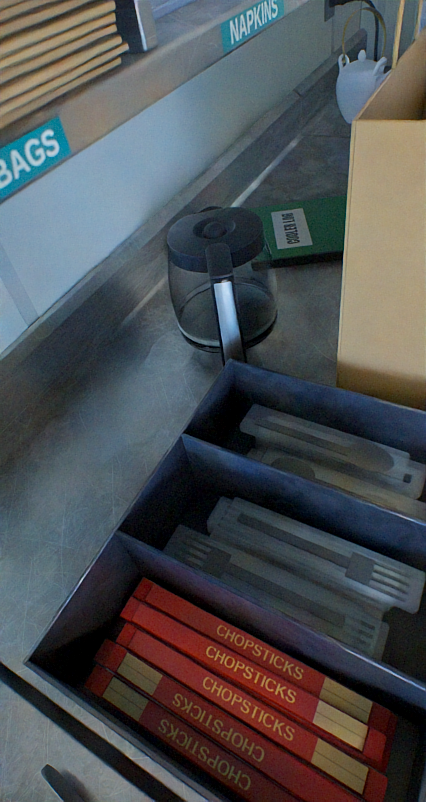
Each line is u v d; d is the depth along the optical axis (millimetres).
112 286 708
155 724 356
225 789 348
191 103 811
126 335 739
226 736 340
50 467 582
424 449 468
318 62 1243
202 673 375
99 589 400
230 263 551
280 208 909
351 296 445
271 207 917
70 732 399
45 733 392
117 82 206
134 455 576
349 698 350
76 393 666
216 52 264
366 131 340
